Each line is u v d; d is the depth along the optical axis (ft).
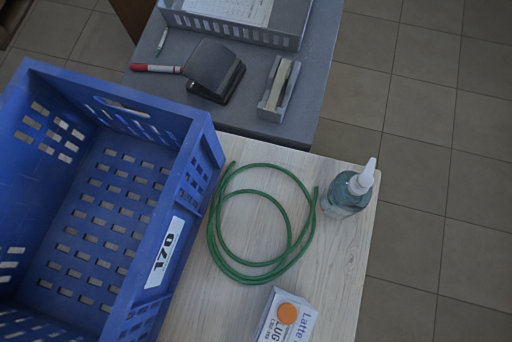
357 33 5.353
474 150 4.728
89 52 5.301
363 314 4.095
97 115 1.894
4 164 1.516
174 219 1.535
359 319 4.079
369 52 5.241
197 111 1.406
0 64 5.253
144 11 4.509
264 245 1.938
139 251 1.234
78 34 5.410
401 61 5.186
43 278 1.868
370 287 4.190
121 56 5.269
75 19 5.503
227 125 2.252
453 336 4.009
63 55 5.289
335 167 2.076
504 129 4.822
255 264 1.881
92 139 2.111
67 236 1.937
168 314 1.830
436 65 5.159
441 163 4.674
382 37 5.325
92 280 1.888
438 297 4.144
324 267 1.897
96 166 2.083
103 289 1.847
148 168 2.059
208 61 2.151
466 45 5.267
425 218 4.443
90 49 5.318
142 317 1.532
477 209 4.472
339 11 2.520
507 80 5.067
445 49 5.247
